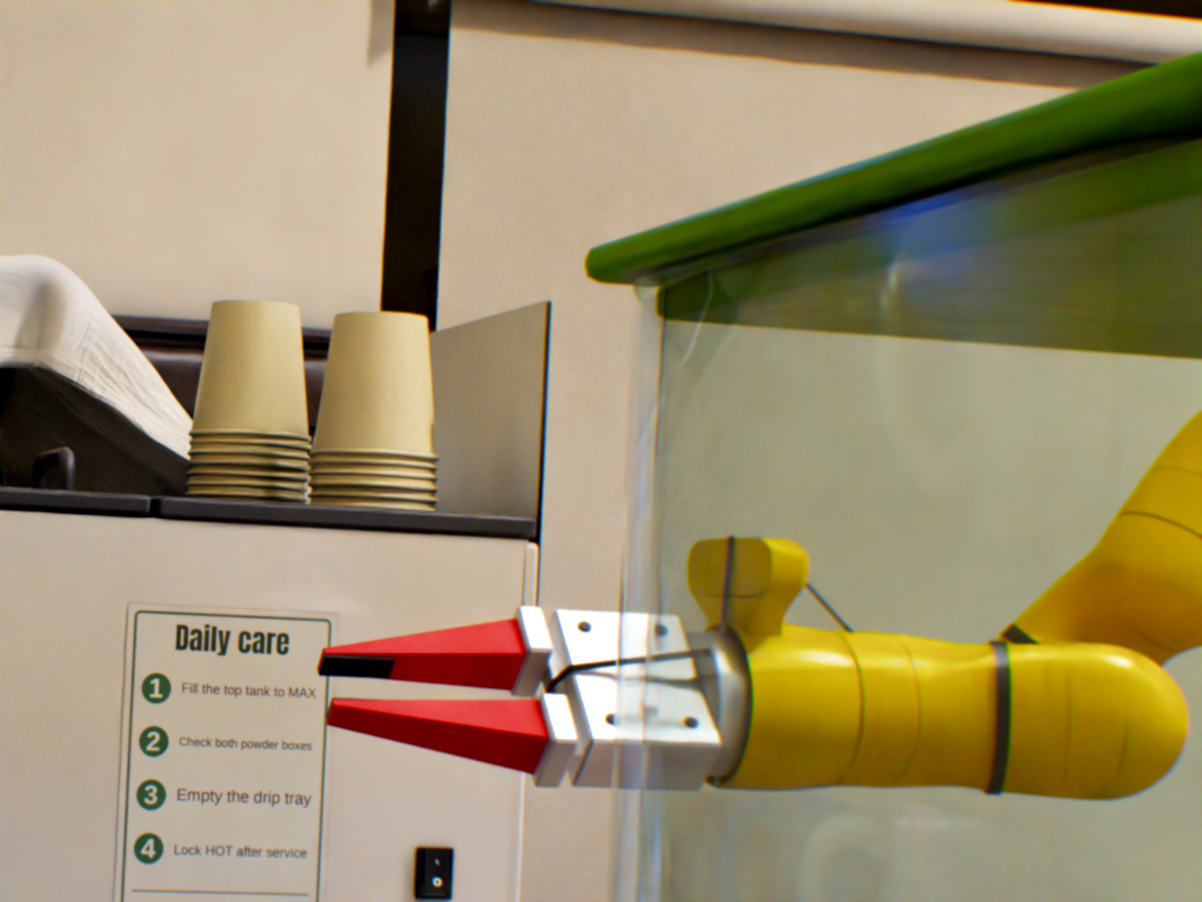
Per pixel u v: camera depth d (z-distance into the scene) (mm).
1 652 1239
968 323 405
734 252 385
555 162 2078
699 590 1100
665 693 1045
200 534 1261
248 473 1383
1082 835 2171
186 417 1556
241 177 2039
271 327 1394
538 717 1029
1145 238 310
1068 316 390
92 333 1540
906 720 1045
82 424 1901
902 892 2134
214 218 2034
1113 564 1091
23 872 1240
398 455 1309
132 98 2021
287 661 1269
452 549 1289
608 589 2082
